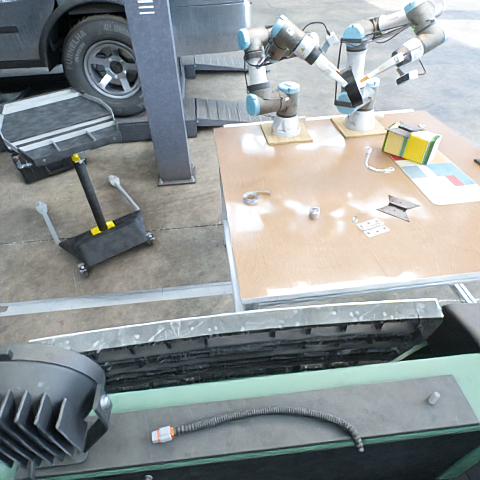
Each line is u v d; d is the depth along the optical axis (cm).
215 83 421.1
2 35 259.4
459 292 150.2
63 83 425.9
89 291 185.1
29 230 225.0
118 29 264.0
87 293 184.1
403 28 112.0
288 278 92.0
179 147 243.9
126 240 197.9
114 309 175.7
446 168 128.5
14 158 272.1
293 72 441.3
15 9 248.9
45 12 251.0
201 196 246.3
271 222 109.4
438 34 107.7
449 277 91.5
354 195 118.5
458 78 404.0
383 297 175.1
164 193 250.8
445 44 511.4
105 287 186.8
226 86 411.9
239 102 345.9
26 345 43.4
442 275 90.8
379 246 99.7
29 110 192.5
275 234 105.2
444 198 114.9
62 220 231.6
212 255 201.9
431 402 57.0
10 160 295.7
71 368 44.3
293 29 106.3
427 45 108.4
